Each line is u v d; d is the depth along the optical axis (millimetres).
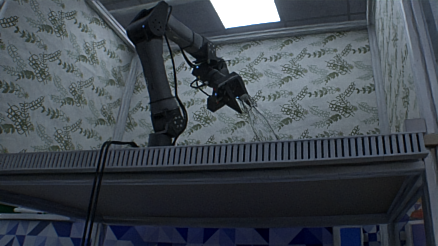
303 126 1662
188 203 1169
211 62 1128
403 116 1126
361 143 613
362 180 857
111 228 1704
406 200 898
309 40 1883
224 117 1755
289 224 1416
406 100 1047
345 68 1767
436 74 681
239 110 1044
